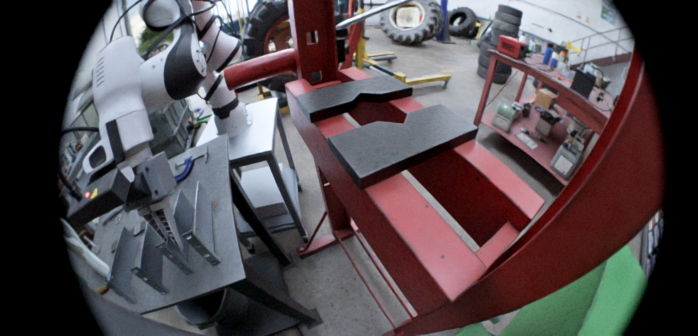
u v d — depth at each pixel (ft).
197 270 0.907
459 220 1.135
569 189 0.490
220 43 1.715
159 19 0.679
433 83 9.432
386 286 3.333
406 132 0.958
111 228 0.980
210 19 1.441
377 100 1.294
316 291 3.267
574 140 3.886
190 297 0.789
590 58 11.059
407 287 0.802
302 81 1.648
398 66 11.205
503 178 0.849
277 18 5.452
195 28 0.812
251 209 2.327
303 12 1.419
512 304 0.485
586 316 0.408
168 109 4.486
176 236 0.820
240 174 4.006
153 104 0.726
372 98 1.290
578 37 11.150
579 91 2.812
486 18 20.314
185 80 0.741
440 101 8.020
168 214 0.773
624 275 0.434
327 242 3.772
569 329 0.462
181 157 1.632
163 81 0.671
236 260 0.982
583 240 0.258
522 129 5.583
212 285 0.861
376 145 0.892
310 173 5.237
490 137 6.337
